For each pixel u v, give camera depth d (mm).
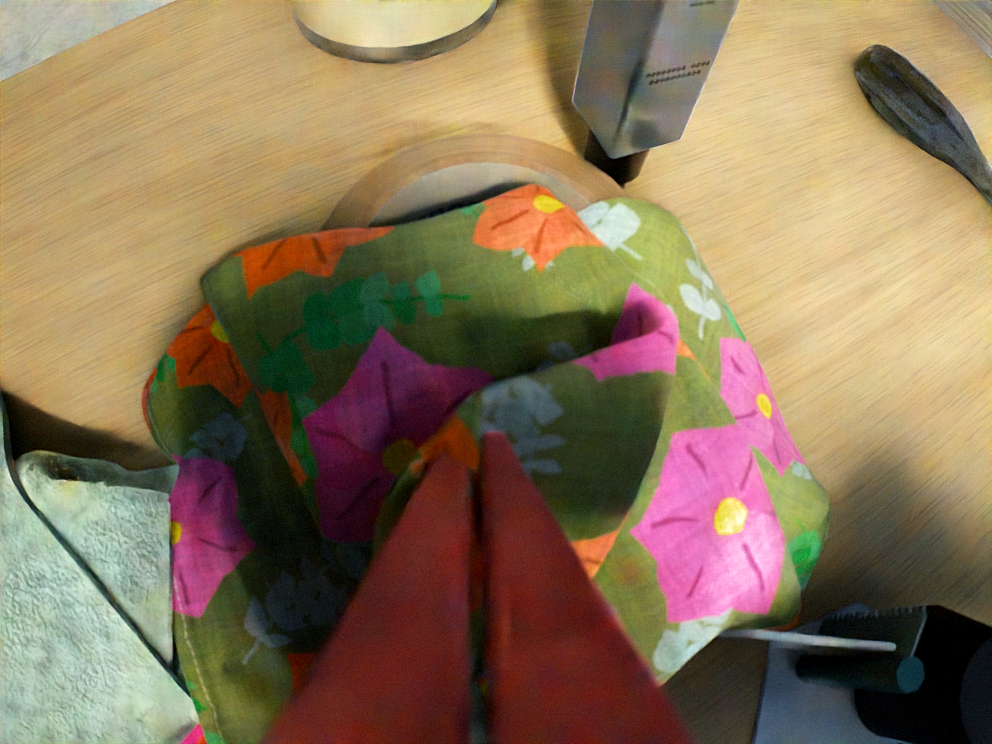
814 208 256
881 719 162
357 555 152
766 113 276
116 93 258
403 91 264
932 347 234
